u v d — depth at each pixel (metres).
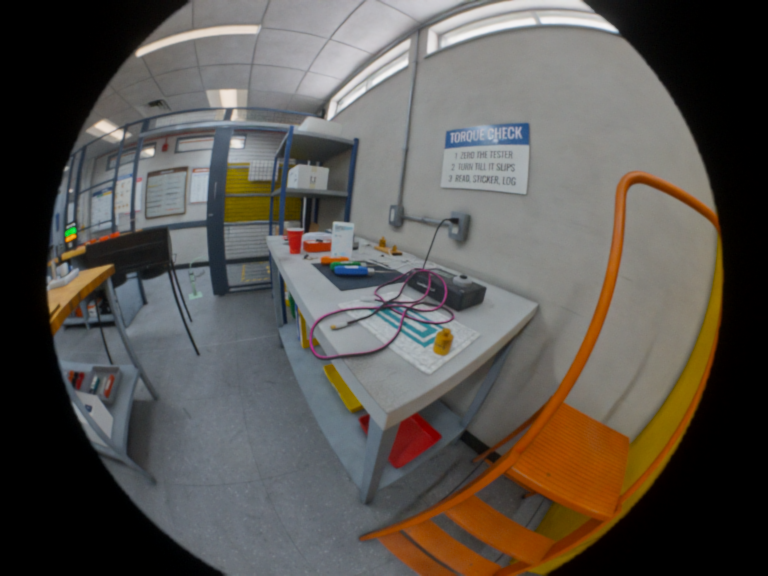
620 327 0.345
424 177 0.991
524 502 0.408
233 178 1.836
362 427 0.771
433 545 0.193
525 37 0.303
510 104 0.538
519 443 0.227
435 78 0.784
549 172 0.508
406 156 1.073
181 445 0.442
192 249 2.740
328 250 0.975
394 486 0.628
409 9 0.512
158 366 0.818
